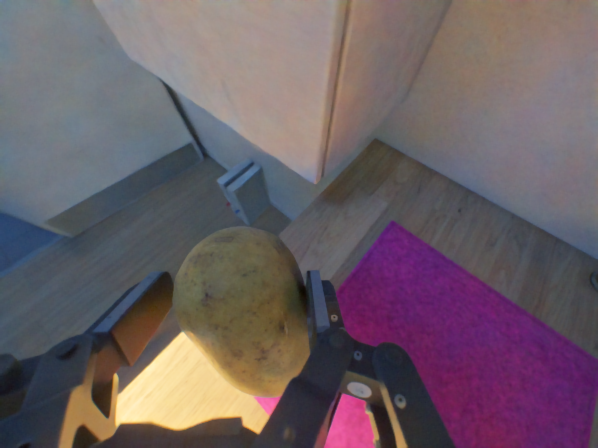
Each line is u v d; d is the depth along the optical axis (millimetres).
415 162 530
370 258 406
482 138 411
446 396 311
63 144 1034
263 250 101
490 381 321
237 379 98
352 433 290
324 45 171
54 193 1136
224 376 100
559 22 270
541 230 450
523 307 377
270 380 99
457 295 378
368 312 361
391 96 360
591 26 258
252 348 92
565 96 309
